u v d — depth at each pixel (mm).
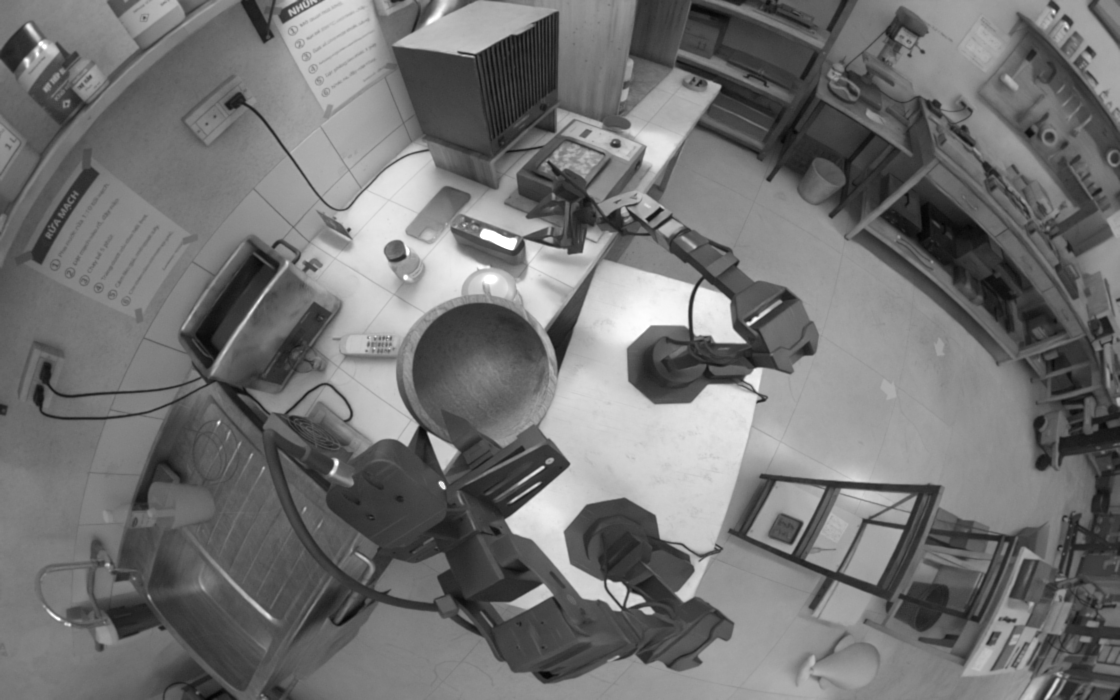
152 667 442
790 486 1236
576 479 787
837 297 1631
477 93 561
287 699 844
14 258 154
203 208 491
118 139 261
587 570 708
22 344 197
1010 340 1342
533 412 362
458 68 516
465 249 787
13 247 147
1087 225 601
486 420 373
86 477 355
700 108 965
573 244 611
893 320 1592
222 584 664
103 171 263
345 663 1032
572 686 1045
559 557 727
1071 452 882
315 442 537
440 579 177
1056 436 1044
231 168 501
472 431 256
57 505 261
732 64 1527
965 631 507
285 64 455
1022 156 855
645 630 212
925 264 1485
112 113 225
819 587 1159
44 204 182
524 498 251
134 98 246
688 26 1414
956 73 852
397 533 155
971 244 1357
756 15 1134
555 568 191
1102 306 641
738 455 799
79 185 232
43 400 229
